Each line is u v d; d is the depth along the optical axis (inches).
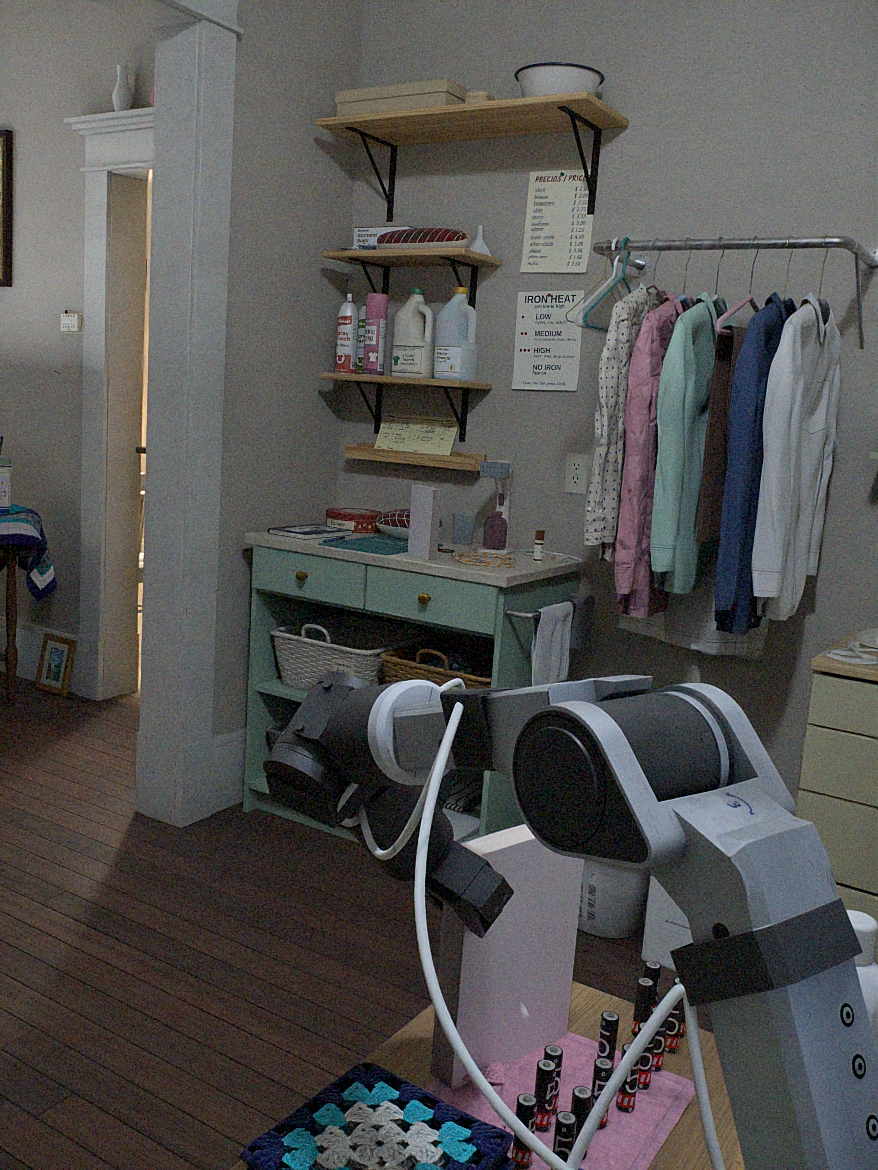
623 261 109.12
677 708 17.82
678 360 90.62
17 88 163.76
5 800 126.18
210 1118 73.80
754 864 15.20
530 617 104.81
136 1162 69.17
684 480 95.96
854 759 89.59
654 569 94.36
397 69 127.14
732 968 15.23
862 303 102.21
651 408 95.24
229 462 120.96
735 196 107.54
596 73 108.64
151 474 118.01
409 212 128.36
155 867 111.43
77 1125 72.21
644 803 15.92
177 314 113.31
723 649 109.03
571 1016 36.05
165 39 110.09
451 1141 26.99
